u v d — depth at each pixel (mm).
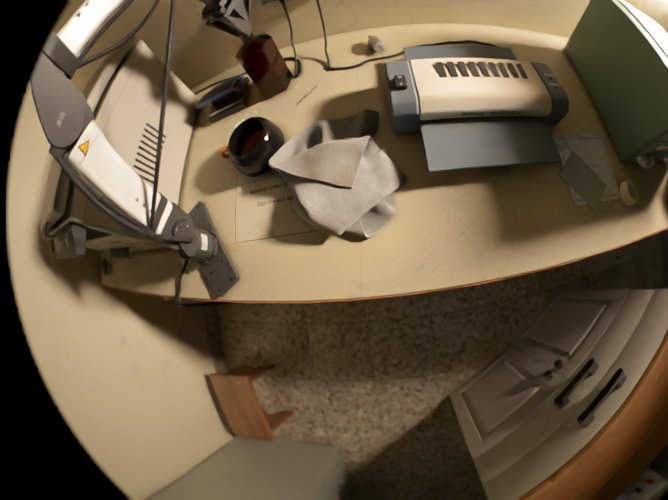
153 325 620
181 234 285
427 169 410
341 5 430
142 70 253
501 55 429
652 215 364
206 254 360
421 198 399
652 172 388
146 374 470
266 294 373
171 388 572
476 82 363
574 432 309
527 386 625
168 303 753
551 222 378
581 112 431
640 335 372
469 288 1079
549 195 390
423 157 416
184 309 851
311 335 1058
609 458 198
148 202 223
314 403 967
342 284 373
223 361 1006
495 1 426
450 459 846
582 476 198
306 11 425
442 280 368
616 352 414
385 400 966
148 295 641
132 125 262
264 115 460
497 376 821
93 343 263
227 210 413
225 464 518
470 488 760
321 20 421
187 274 386
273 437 693
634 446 186
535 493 209
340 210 367
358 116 429
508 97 355
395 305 1079
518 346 906
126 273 392
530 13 444
